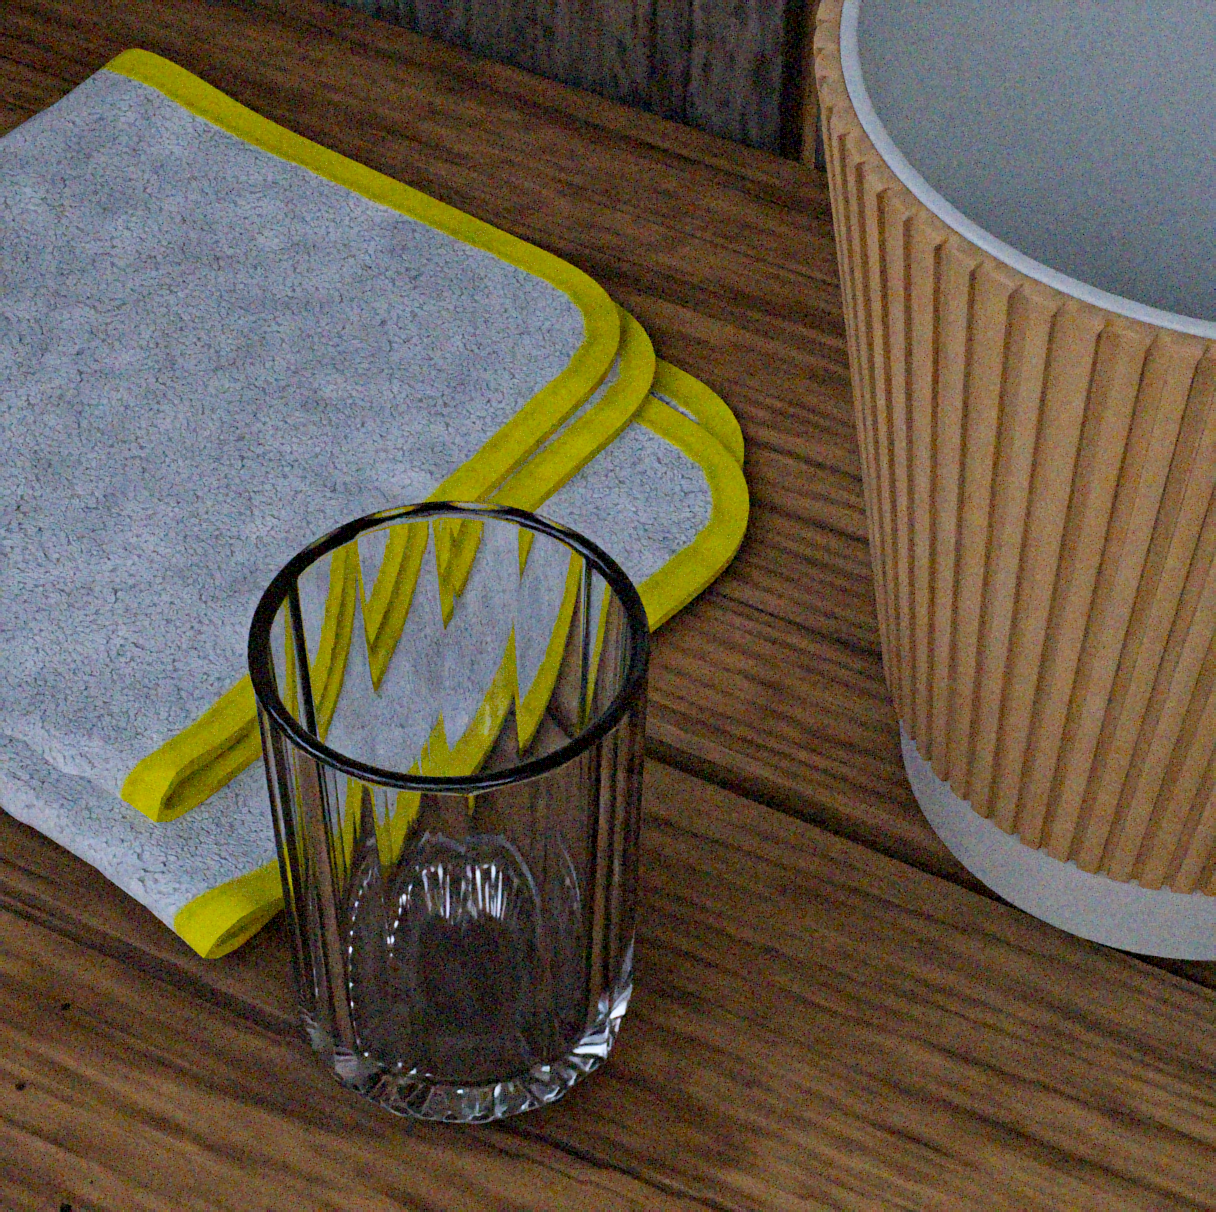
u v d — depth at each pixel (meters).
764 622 0.475
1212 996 0.430
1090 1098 0.420
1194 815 0.407
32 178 0.527
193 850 0.438
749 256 0.529
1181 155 0.441
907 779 0.455
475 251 0.518
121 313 0.508
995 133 0.428
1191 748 0.395
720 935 0.437
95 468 0.485
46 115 0.538
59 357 0.501
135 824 0.440
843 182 0.375
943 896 0.441
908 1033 0.426
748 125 0.550
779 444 0.500
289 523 0.477
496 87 0.558
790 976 0.432
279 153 0.534
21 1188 0.410
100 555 0.473
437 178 0.542
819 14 0.383
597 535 0.481
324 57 0.563
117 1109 0.418
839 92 0.373
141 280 0.513
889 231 0.367
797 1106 0.418
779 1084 0.421
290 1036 0.425
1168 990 0.431
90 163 0.531
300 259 0.516
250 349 0.502
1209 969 0.437
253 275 0.514
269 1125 0.416
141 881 0.433
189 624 0.464
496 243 0.520
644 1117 0.417
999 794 0.420
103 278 0.513
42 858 0.445
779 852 0.446
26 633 0.462
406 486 0.483
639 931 0.437
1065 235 0.444
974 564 0.390
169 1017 0.427
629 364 0.503
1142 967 0.434
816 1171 0.412
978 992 0.431
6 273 0.513
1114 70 0.432
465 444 0.489
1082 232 0.445
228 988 0.431
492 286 0.512
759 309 0.520
